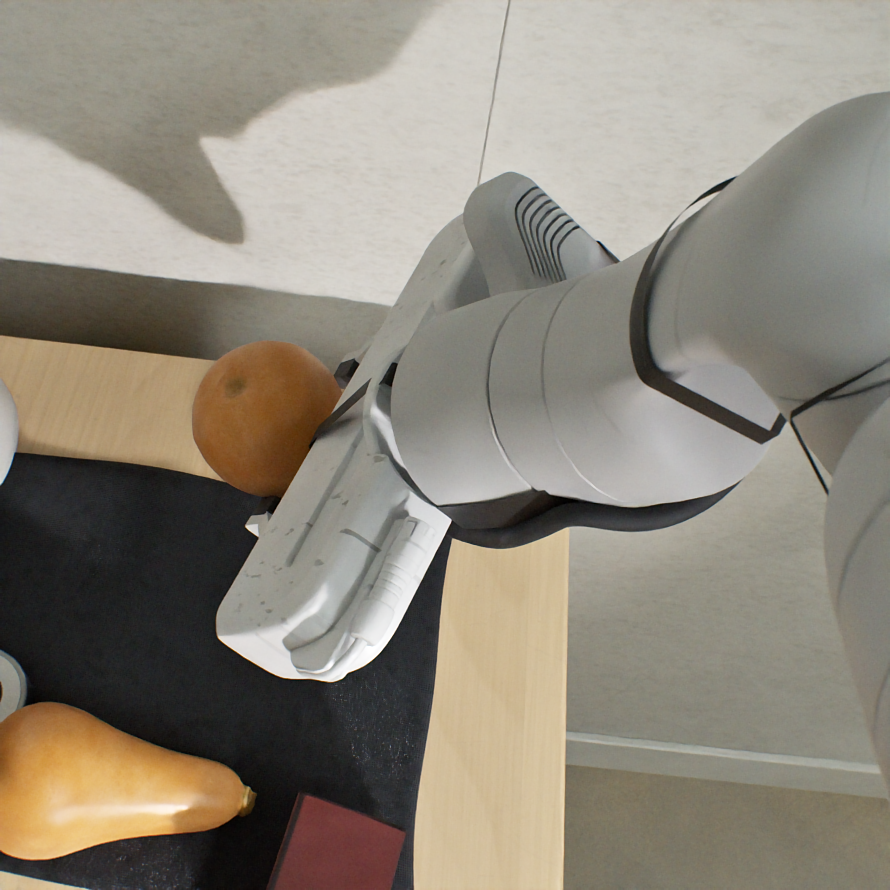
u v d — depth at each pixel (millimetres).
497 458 347
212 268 746
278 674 434
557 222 402
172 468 657
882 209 220
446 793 573
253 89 621
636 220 680
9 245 743
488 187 397
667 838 1448
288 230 711
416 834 562
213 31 592
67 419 668
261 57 603
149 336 812
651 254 283
